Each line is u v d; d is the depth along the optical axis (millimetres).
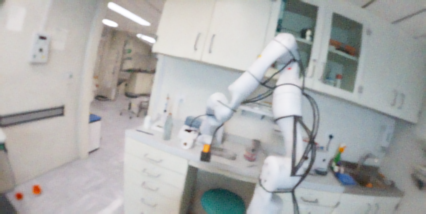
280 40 571
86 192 1333
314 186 913
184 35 1118
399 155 998
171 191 1071
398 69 874
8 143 825
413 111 864
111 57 4795
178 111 1497
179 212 1115
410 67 845
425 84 822
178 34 1124
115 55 4764
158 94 1511
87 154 1873
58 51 1269
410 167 825
